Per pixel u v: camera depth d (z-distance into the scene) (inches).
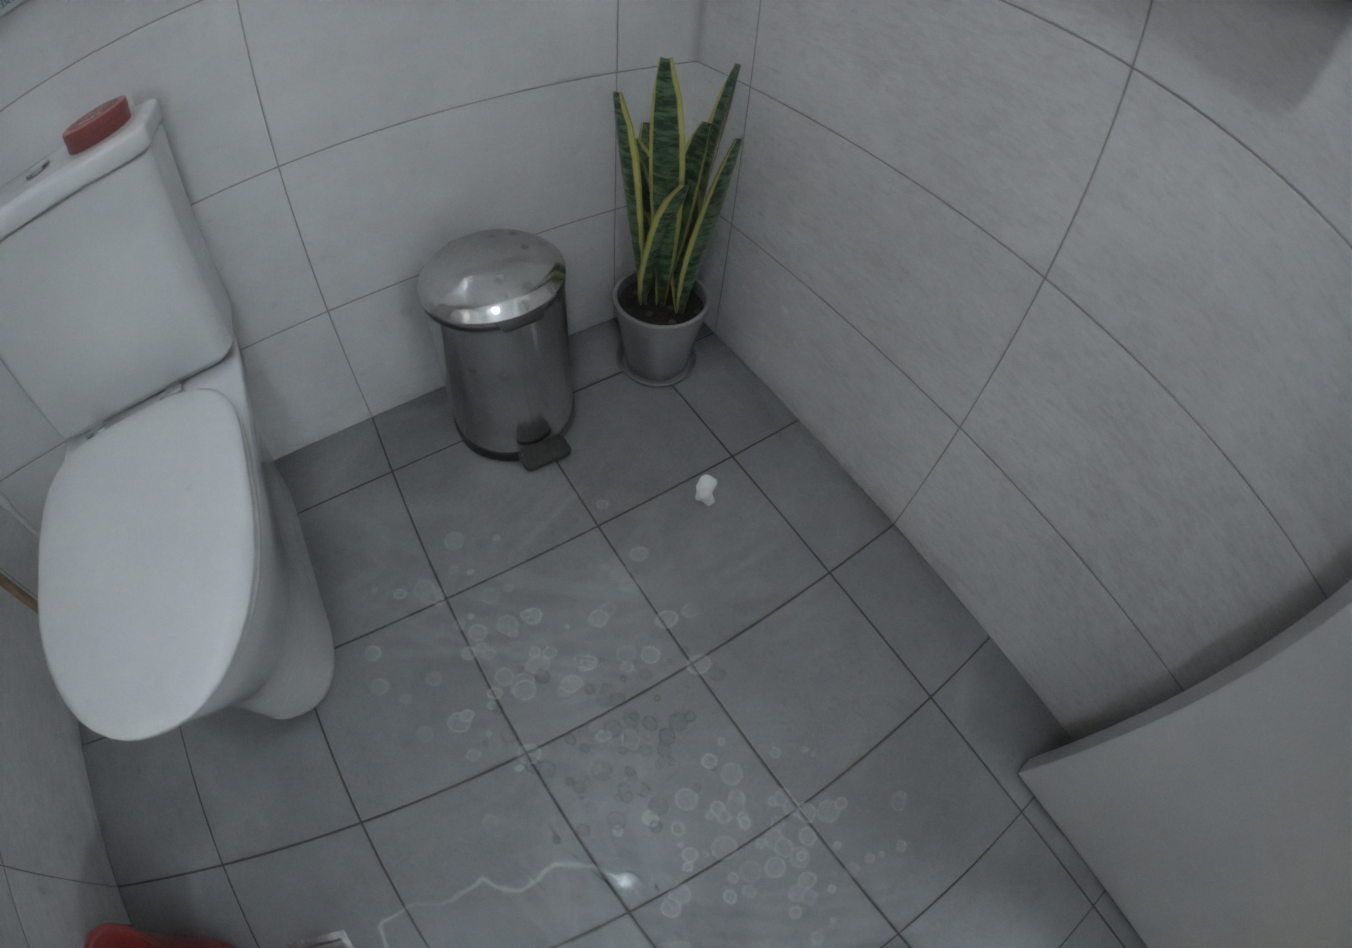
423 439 46.41
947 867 25.18
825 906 24.55
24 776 16.80
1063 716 30.17
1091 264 21.66
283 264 34.32
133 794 24.18
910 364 35.37
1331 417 11.34
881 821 27.98
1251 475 15.95
